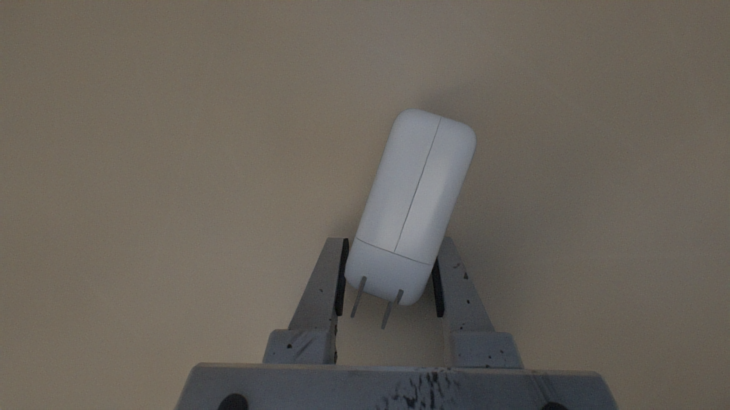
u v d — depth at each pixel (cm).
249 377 7.0
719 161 14.8
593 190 15.5
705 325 15.4
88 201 18.4
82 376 19.4
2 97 18.5
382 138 16.4
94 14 17.5
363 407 6.5
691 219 15.1
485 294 16.4
